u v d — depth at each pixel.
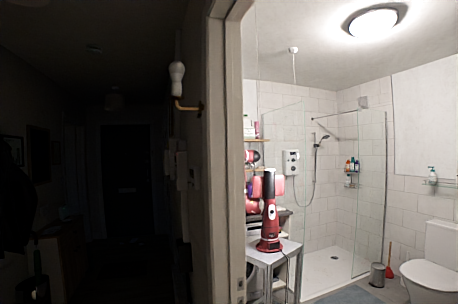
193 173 0.868
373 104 2.475
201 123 0.764
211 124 0.726
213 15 0.704
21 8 1.062
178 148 1.168
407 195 2.101
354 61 1.932
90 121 3.444
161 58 1.892
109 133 3.560
